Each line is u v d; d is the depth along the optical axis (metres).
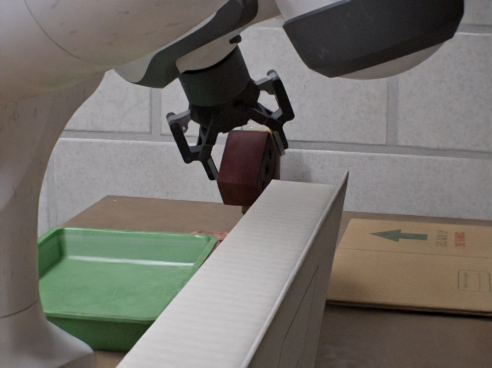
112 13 0.489
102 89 1.623
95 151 1.651
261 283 0.421
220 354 0.345
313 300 0.529
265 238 0.486
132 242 1.263
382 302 1.096
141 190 1.647
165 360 0.336
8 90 0.594
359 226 1.400
